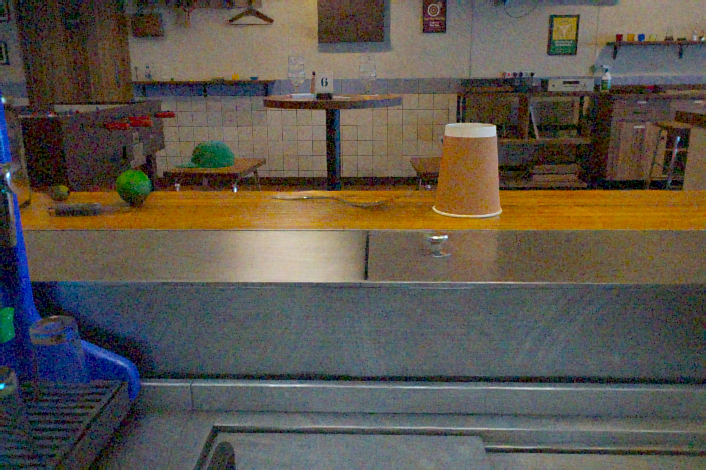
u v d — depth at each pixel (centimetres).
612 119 563.8
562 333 56.2
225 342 57.9
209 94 618.8
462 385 56.5
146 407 58.1
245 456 51.9
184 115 625.5
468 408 56.7
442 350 57.2
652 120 562.5
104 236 72.1
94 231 74.4
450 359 57.4
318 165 633.1
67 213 81.4
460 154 77.6
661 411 55.9
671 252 63.7
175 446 52.5
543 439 54.6
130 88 619.3
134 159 382.9
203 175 263.7
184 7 596.0
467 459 51.2
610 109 565.7
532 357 57.0
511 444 54.4
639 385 56.1
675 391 55.4
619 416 56.2
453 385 56.5
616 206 83.8
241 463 51.0
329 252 65.0
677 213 79.6
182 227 75.5
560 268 59.1
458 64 601.0
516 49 595.1
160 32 595.1
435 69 603.2
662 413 56.0
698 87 593.3
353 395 56.8
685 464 51.9
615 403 55.9
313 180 636.2
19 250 53.2
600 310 55.5
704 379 56.8
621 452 53.7
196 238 70.8
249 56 607.4
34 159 315.7
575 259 61.8
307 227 74.9
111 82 620.0
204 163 275.1
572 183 578.8
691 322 55.4
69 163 319.0
